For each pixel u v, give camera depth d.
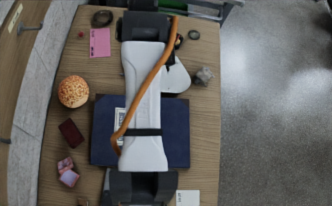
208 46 0.962
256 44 2.183
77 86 0.766
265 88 2.055
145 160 0.324
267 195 1.778
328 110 2.129
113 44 0.898
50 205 0.694
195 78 0.896
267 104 2.012
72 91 0.758
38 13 0.527
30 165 0.654
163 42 0.356
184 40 0.952
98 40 0.890
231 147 1.847
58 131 0.772
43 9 0.553
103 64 0.868
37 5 0.505
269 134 1.933
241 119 1.929
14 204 0.500
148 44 0.353
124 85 0.857
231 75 2.033
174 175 0.324
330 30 2.542
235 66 2.066
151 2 0.413
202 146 0.838
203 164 0.820
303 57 2.259
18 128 0.561
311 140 1.990
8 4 0.364
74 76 0.784
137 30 0.356
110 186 0.309
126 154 0.321
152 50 0.352
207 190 0.796
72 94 0.757
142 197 0.372
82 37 0.886
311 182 1.871
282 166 1.870
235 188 1.757
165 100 0.840
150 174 0.386
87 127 0.793
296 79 2.153
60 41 0.824
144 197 0.372
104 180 0.753
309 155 1.943
